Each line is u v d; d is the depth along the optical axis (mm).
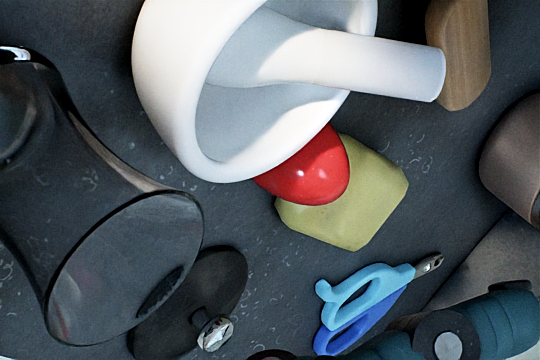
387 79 428
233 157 440
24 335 498
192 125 396
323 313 701
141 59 402
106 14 410
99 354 552
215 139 443
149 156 481
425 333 202
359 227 599
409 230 722
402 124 625
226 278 575
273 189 490
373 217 604
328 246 655
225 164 431
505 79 682
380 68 426
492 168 709
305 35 419
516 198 704
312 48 419
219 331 561
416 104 622
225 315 567
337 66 422
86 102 432
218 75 413
